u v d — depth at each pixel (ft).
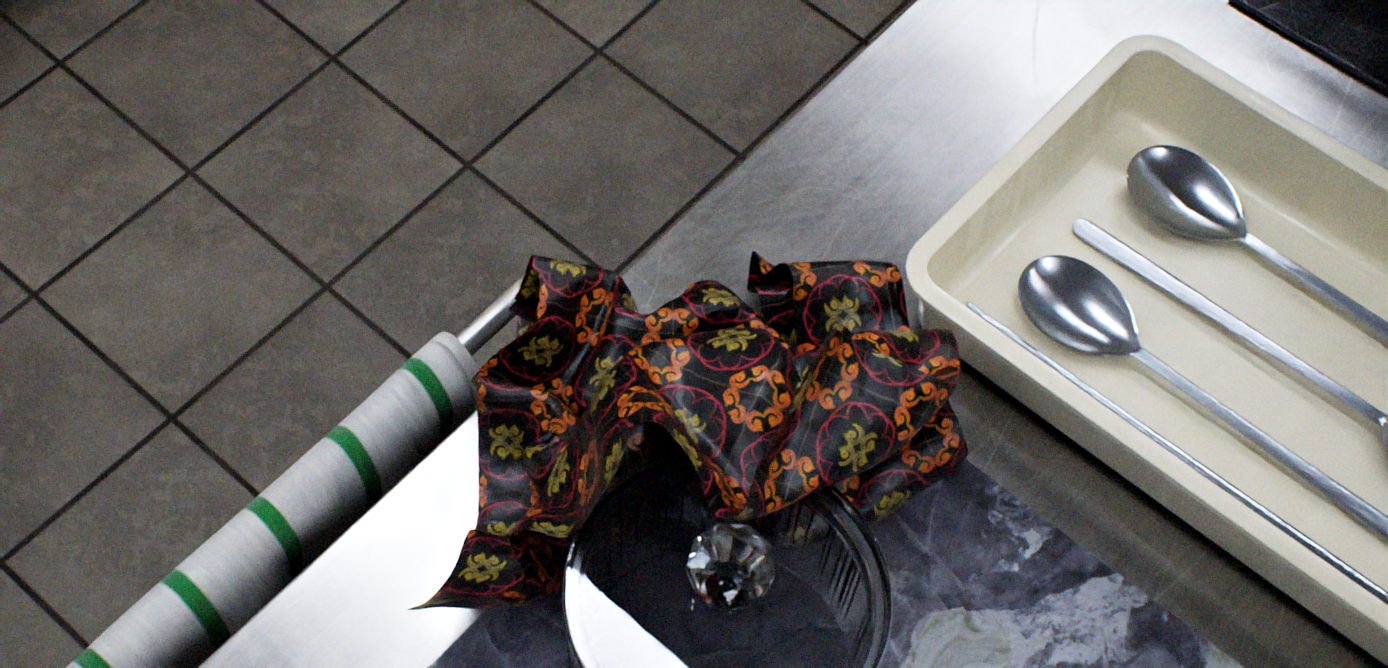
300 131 6.337
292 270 6.071
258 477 5.712
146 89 6.419
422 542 2.564
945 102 2.923
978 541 2.561
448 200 6.203
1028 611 2.512
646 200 6.202
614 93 6.414
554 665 2.475
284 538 2.689
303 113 6.373
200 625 2.643
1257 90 2.929
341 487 2.731
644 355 2.318
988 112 2.914
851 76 2.949
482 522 2.572
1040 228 2.798
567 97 6.407
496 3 6.603
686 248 2.795
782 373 2.284
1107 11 3.006
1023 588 2.527
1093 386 2.669
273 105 6.389
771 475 2.191
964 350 2.654
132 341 5.943
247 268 6.074
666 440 2.403
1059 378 2.518
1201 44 2.973
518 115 6.370
